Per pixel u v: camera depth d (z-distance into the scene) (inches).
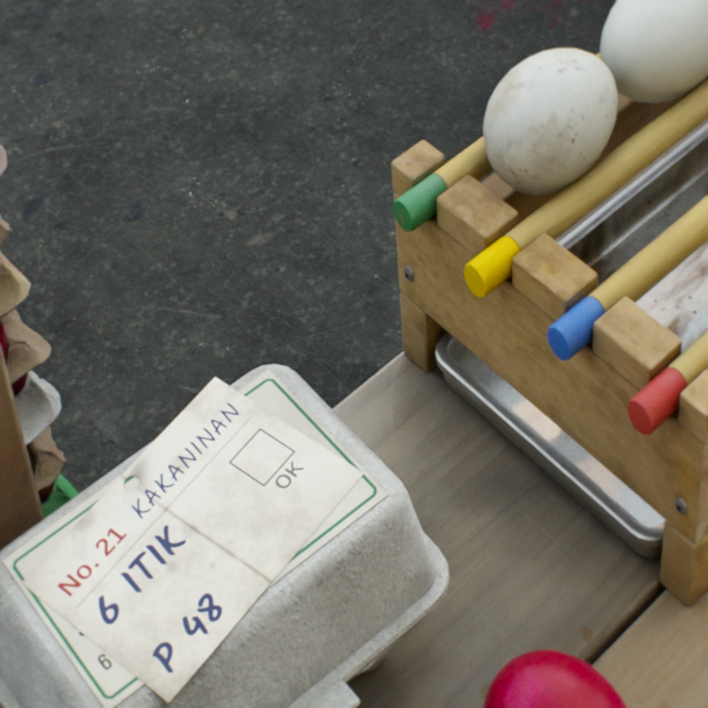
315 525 21.44
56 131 69.23
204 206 65.24
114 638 20.51
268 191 65.51
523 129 23.98
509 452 26.07
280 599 20.82
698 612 23.79
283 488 21.88
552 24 71.32
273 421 22.66
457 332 25.86
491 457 26.03
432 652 23.75
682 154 29.39
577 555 24.66
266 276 62.35
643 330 22.57
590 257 28.56
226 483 22.01
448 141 66.64
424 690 23.34
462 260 24.82
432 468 25.98
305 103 68.98
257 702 21.00
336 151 66.78
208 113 69.09
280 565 21.06
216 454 22.36
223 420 22.75
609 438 23.63
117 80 71.18
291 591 20.89
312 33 72.19
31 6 75.63
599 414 23.58
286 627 20.89
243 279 62.35
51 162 67.90
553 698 20.93
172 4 74.60
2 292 48.53
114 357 60.23
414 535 21.94
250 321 60.87
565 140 24.03
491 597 24.29
